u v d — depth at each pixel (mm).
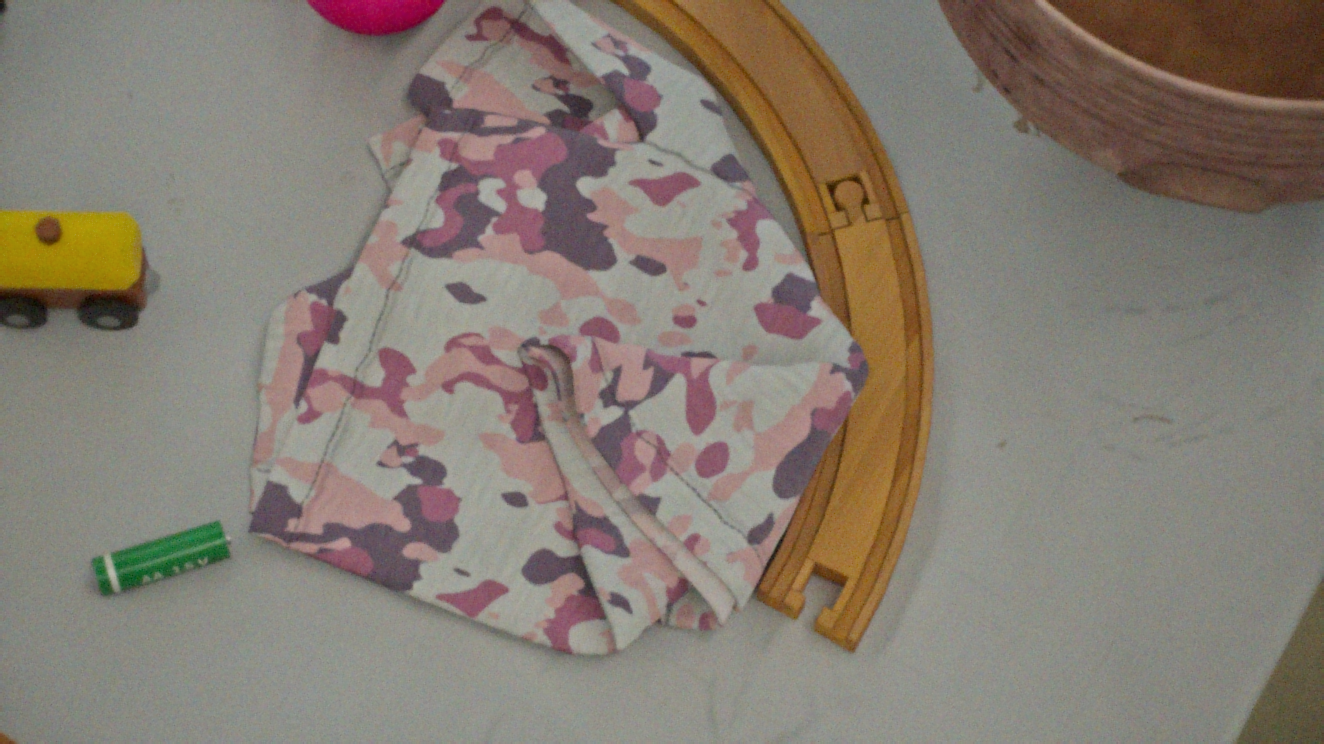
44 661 1085
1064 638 1095
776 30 1183
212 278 1147
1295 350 1142
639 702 1083
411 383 1115
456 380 1114
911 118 1179
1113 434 1127
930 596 1101
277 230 1155
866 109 1180
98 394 1127
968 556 1107
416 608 1096
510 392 1115
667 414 1102
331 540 1097
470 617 1090
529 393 1117
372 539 1097
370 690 1083
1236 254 1158
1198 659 1093
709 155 1145
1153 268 1155
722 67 1173
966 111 1181
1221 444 1126
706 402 1099
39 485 1112
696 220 1138
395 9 1148
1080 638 1095
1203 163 1027
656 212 1138
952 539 1110
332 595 1097
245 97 1178
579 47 1150
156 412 1125
